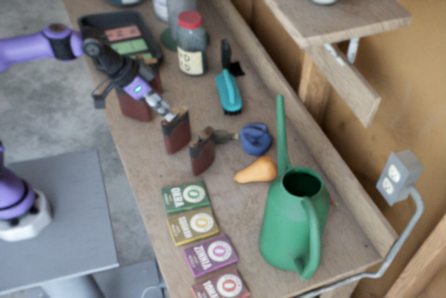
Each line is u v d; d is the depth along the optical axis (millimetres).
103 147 2347
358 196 1064
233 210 1102
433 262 944
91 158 1241
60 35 770
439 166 929
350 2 758
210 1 1654
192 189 1116
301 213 844
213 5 1636
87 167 1220
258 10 1541
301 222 853
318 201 849
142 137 1224
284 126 998
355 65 1098
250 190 1146
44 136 2356
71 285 1322
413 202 1050
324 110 1307
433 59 854
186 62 1357
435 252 896
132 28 1509
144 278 1901
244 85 1396
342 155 1299
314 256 791
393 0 772
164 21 1555
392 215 1151
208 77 1403
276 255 970
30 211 1056
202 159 1123
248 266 1010
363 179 1230
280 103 986
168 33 1502
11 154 2264
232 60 1466
